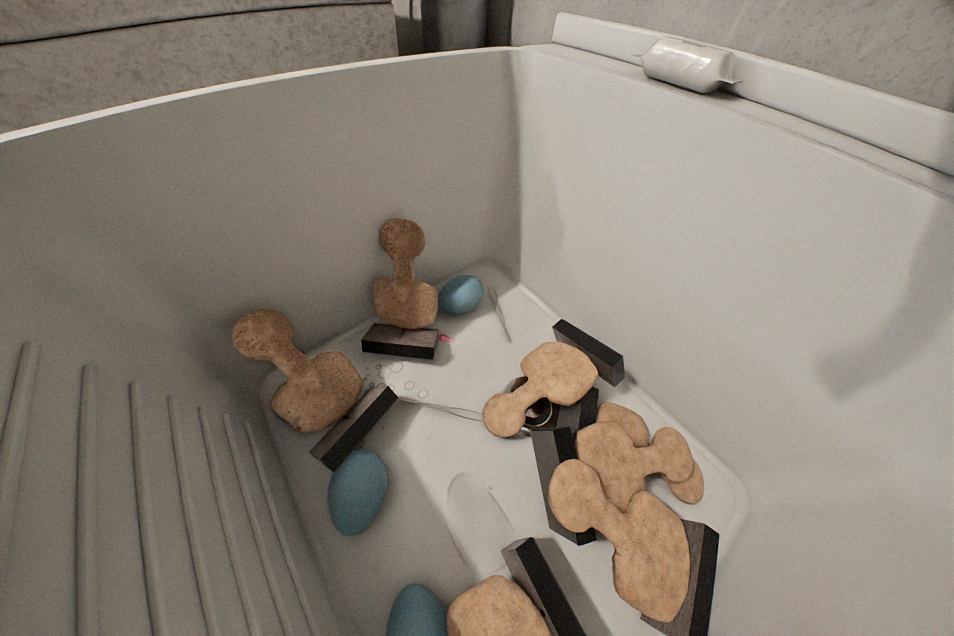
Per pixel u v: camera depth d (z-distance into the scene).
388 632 0.205
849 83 0.176
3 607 0.079
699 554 0.232
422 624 0.202
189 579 0.143
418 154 0.312
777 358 0.236
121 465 0.146
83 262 0.186
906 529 0.168
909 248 0.152
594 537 0.235
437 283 0.483
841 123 0.187
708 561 0.230
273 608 0.180
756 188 0.203
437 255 0.439
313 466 0.311
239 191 0.230
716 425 0.310
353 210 0.307
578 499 0.231
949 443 0.165
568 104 0.292
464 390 0.374
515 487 0.307
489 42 0.435
